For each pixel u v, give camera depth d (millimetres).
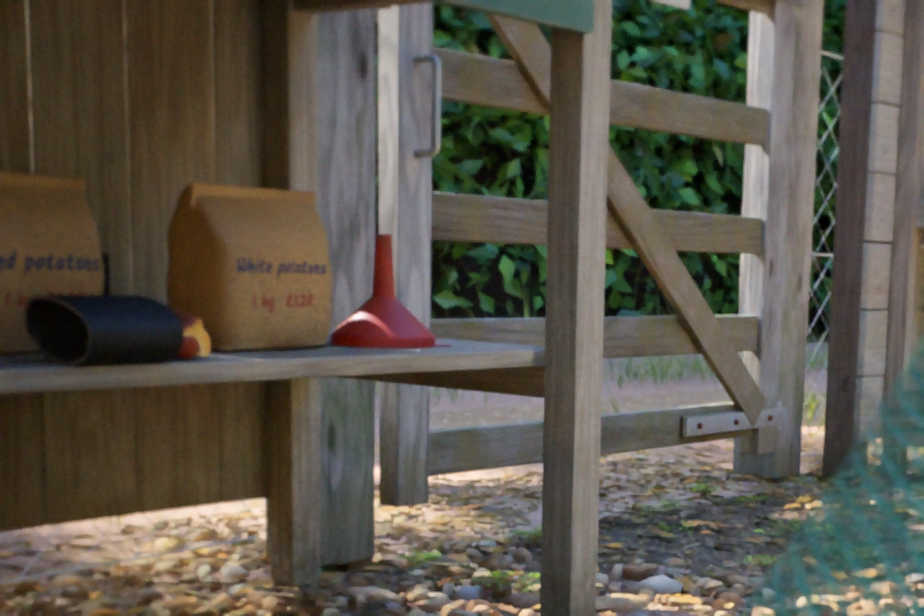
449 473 2520
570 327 1804
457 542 2558
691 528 2765
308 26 2051
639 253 2839
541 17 1659
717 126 2997
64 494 1904
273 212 1640
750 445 3252
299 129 2060
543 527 1866
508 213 2553
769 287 3198
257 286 1604
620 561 2395
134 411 1976
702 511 2876
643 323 2887
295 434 2122
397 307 1776
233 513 2703
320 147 2175
